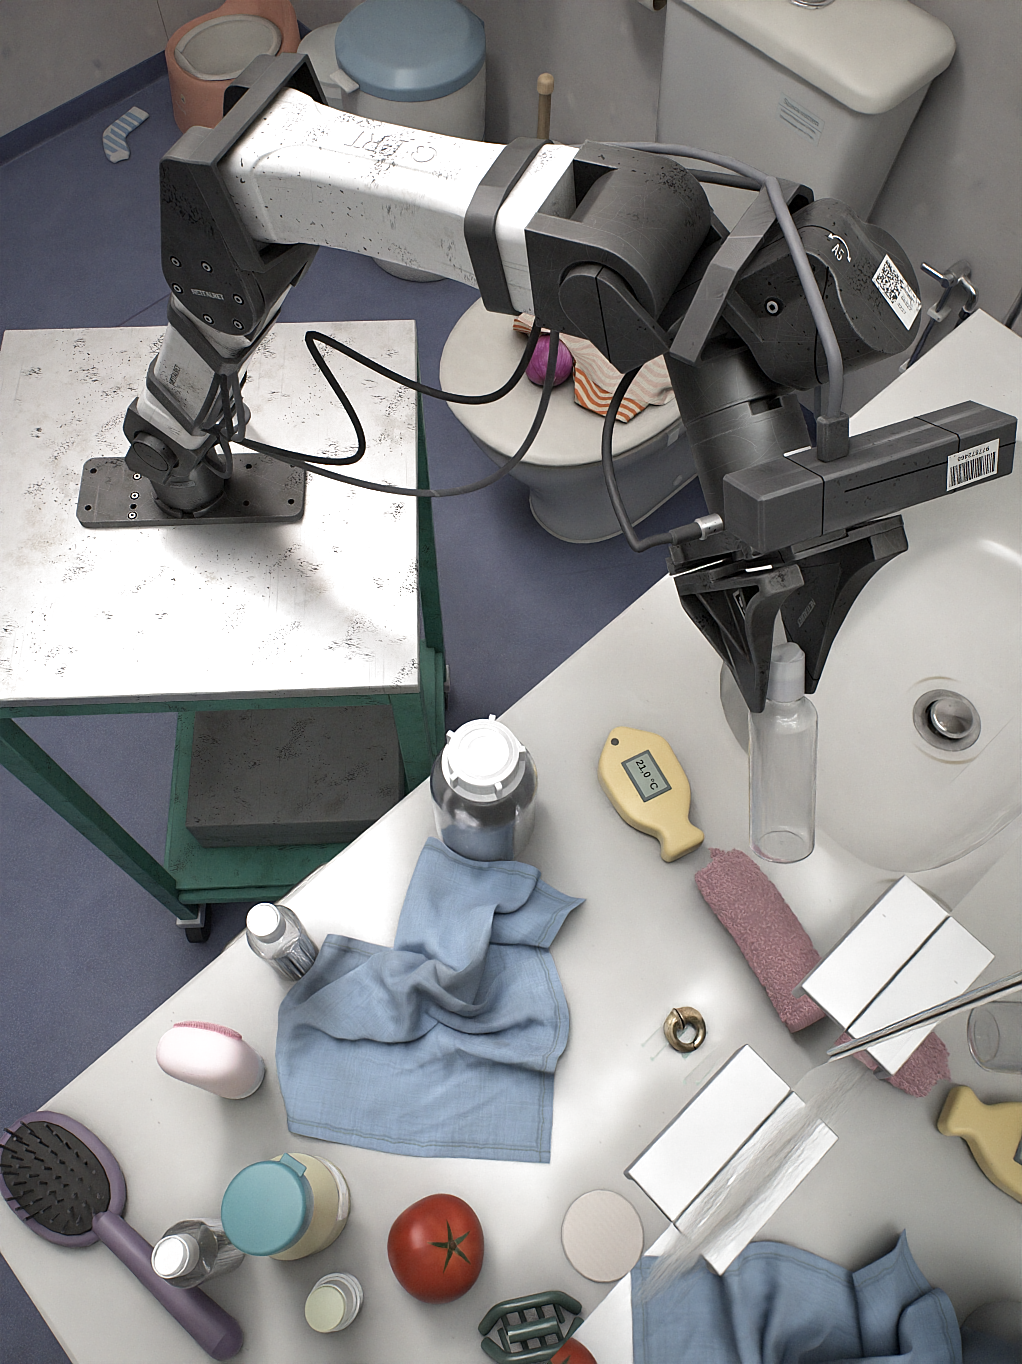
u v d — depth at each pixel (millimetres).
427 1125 779
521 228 490
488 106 2225
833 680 1078
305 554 955
